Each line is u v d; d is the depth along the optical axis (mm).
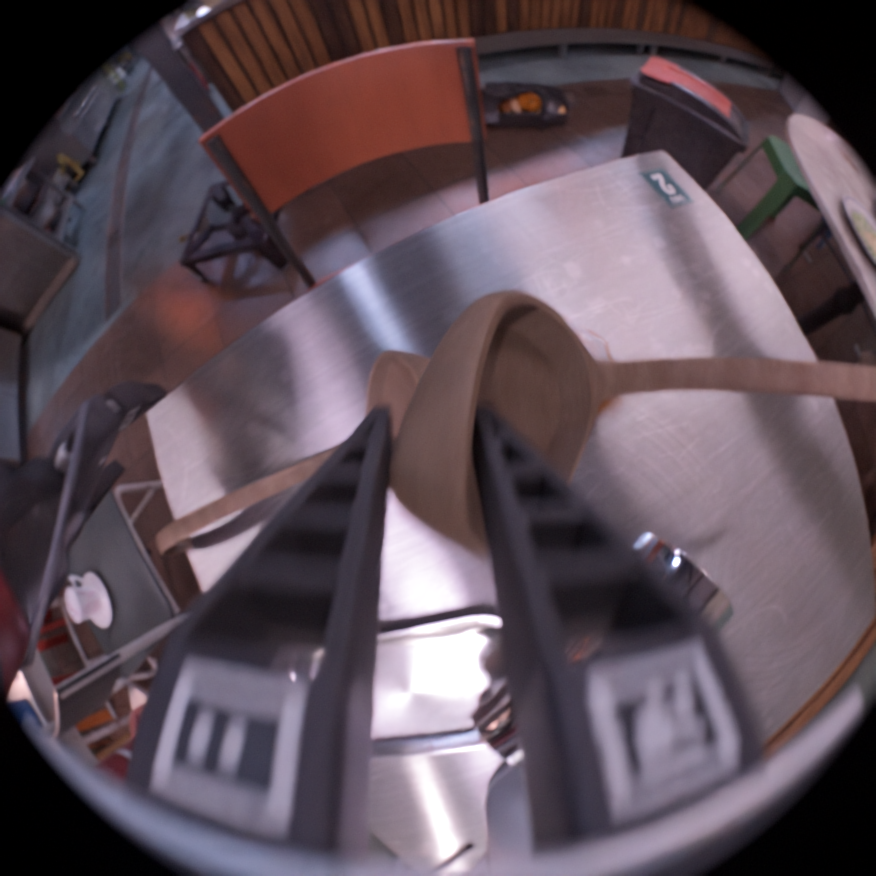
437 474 73
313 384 341
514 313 103
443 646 301
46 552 107
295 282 1198
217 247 1068
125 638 650
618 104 1187
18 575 81
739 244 314
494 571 66
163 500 1160
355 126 428
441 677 297
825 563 262
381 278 347
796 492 279
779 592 268
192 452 348
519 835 172
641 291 320
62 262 1320
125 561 671
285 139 401
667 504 296
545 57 1274
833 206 301
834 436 277
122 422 187
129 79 2093
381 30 855
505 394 119
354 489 68
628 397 311
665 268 320
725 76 1187
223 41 600
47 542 109
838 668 449
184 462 347
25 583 85
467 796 277
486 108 1130
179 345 1228
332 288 351
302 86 331
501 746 200
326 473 68
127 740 1063
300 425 337
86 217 1534
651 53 1217
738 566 280
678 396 306
